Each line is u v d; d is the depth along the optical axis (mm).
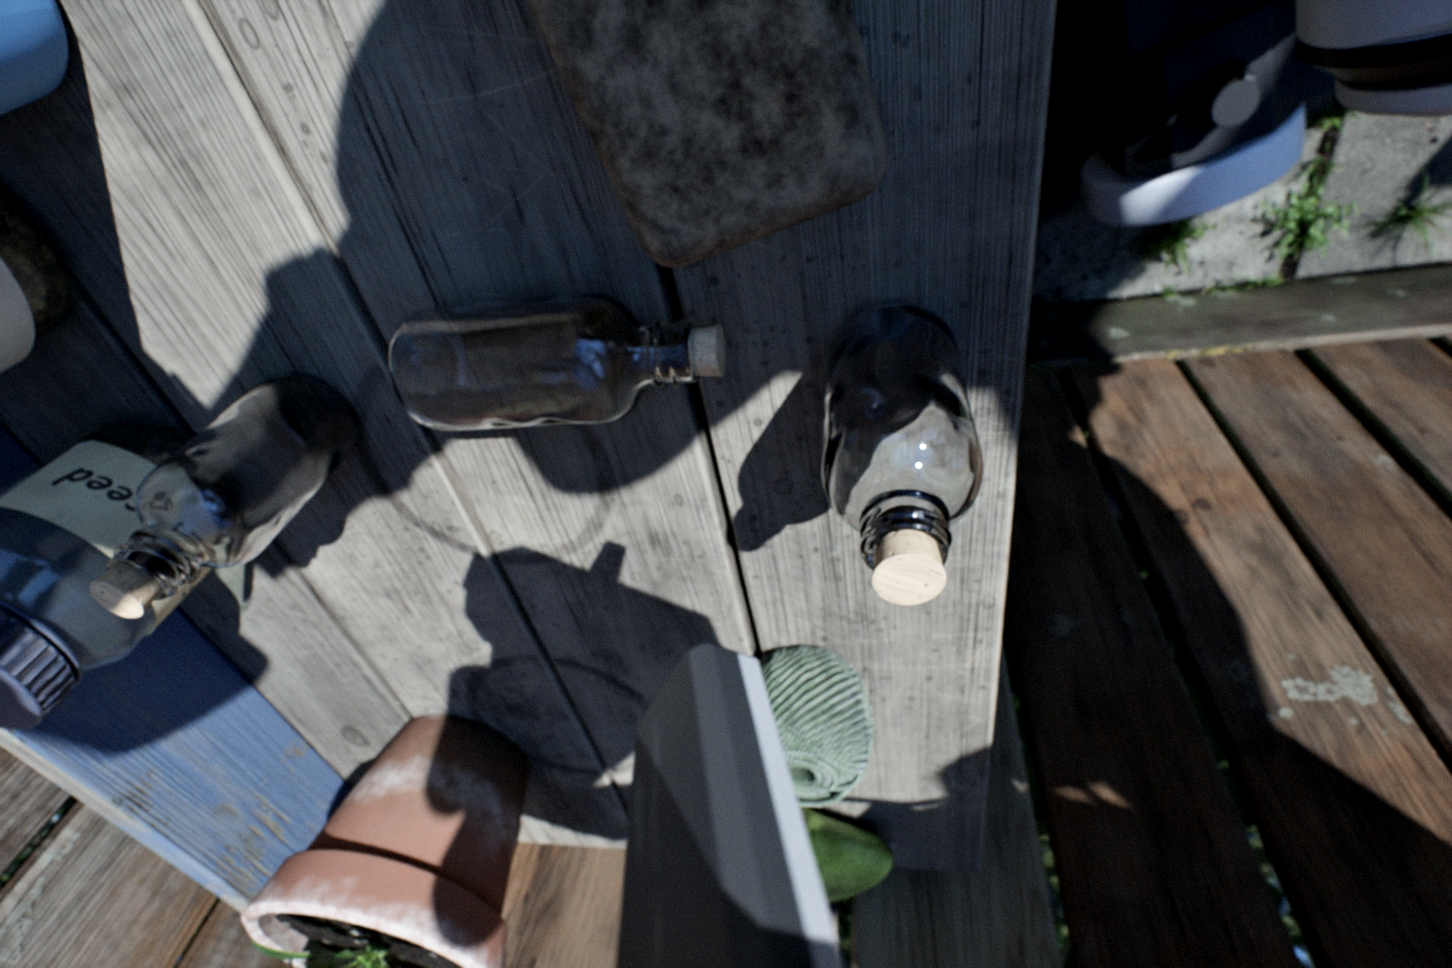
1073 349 915
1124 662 563
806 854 70
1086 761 509
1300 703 509
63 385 294
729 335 233
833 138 151
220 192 228
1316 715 500
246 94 210
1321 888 422
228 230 237
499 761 410
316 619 376
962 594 291
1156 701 533
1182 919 425
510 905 511
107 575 204
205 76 206
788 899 64
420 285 239
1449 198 849
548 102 196
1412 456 669
